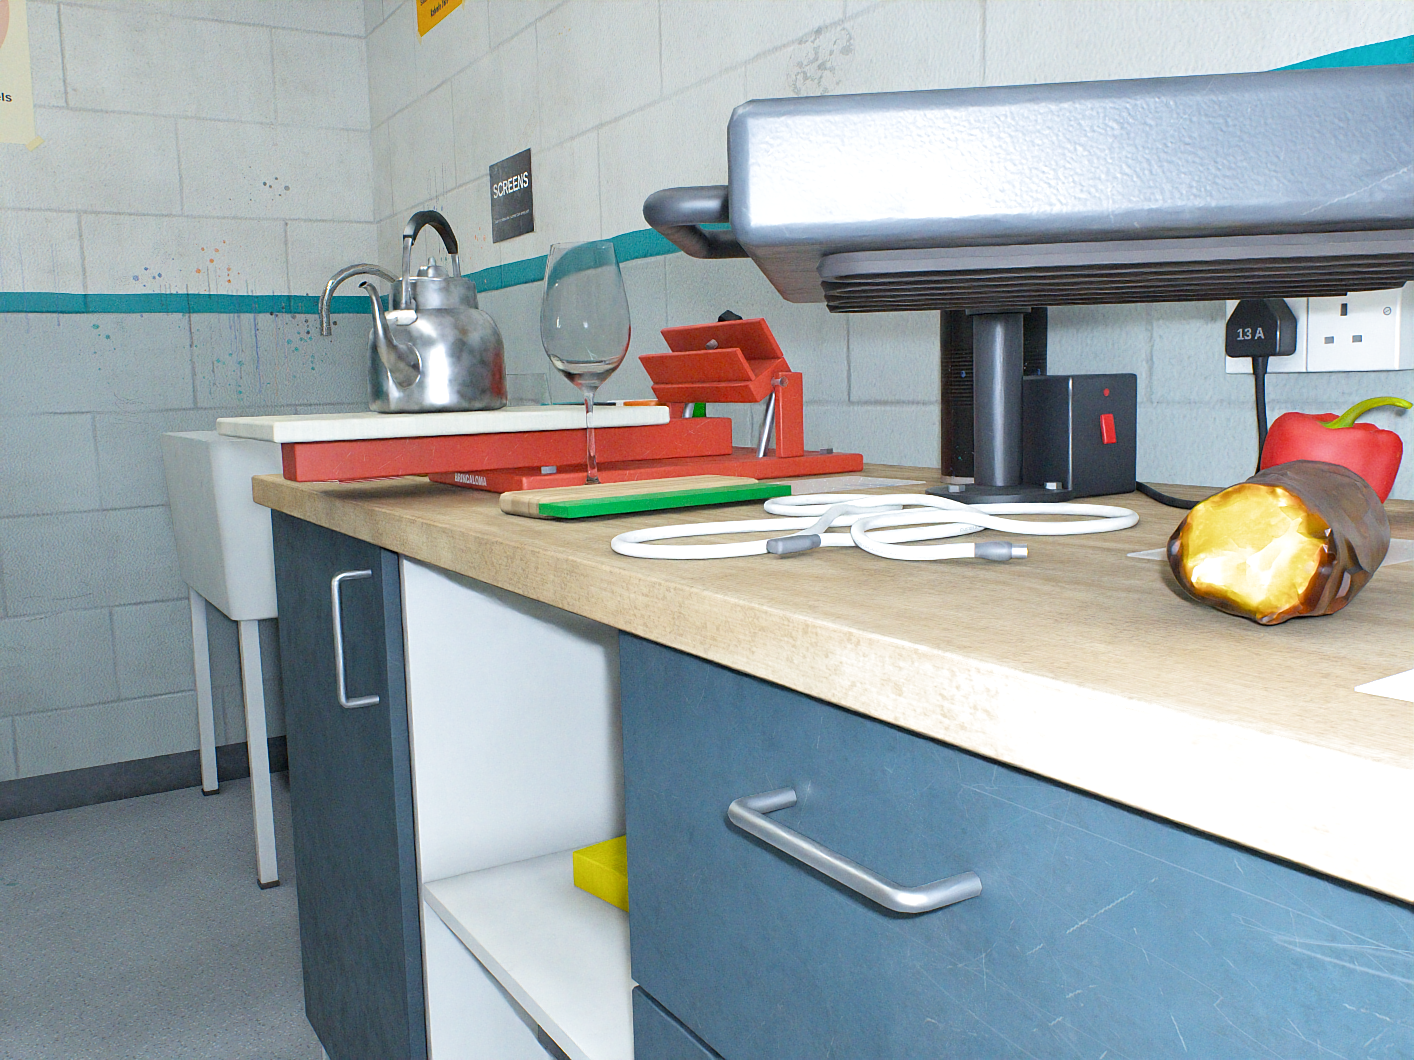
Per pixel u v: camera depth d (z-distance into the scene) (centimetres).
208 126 292.1
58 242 278.4
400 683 121.1
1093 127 36.8
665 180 186.6
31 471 279.5
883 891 48.6
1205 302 107.9
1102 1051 44.5
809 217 38.0
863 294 51.7
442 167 269.0
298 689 155.8
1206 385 108.5
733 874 66.1
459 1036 126.3
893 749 53.4
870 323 147.6
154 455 292.2
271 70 298.1
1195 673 42.6
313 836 155.5
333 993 153.1
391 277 274.8
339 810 142.3
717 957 68.4
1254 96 36.2
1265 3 100.7
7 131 271.5
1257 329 97.5
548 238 224.7
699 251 58.4
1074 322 120.7
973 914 49.8
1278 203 36.5
